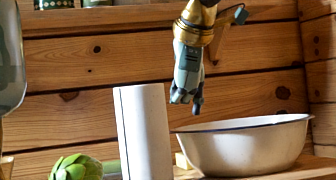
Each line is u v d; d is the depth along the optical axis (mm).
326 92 1625
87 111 1496
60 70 1478
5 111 547
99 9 1346
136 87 1171
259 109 1661
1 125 564
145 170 1168
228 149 1196
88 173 1055
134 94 1171
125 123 1181
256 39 1670
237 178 1217
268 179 1161
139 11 1379
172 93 968
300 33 1720
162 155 1182
